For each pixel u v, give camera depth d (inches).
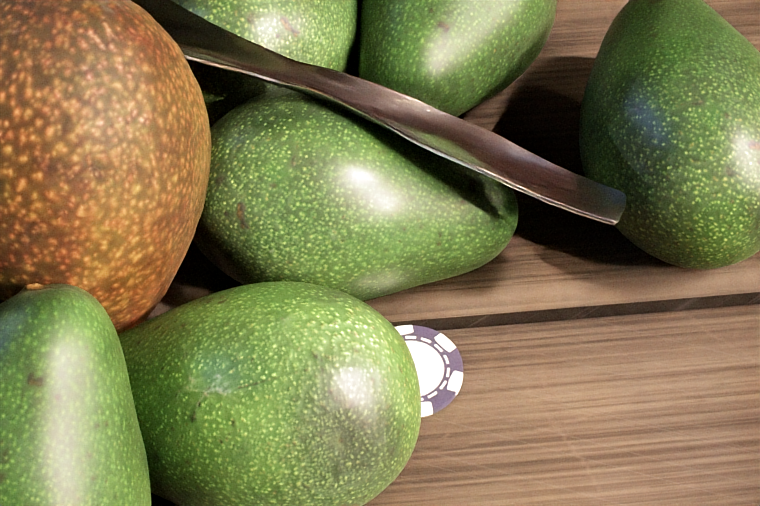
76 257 12.16
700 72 14.10
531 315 15.36
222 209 13.83
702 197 13.84
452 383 14.49
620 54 14.80
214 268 15.56
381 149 13.91
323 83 14.26
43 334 11.42
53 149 11.70
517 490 13.83
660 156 13.97
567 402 14.43
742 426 14.20
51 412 11.31
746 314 15.05
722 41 14.46
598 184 14.06
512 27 15.55
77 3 12.07
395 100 14.26
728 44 14.44
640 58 14.51
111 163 11.89
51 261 12.15
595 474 13.91
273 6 14.76
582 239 15.69
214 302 12.85
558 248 15.62
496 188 14.54
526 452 14.08
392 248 13.98
